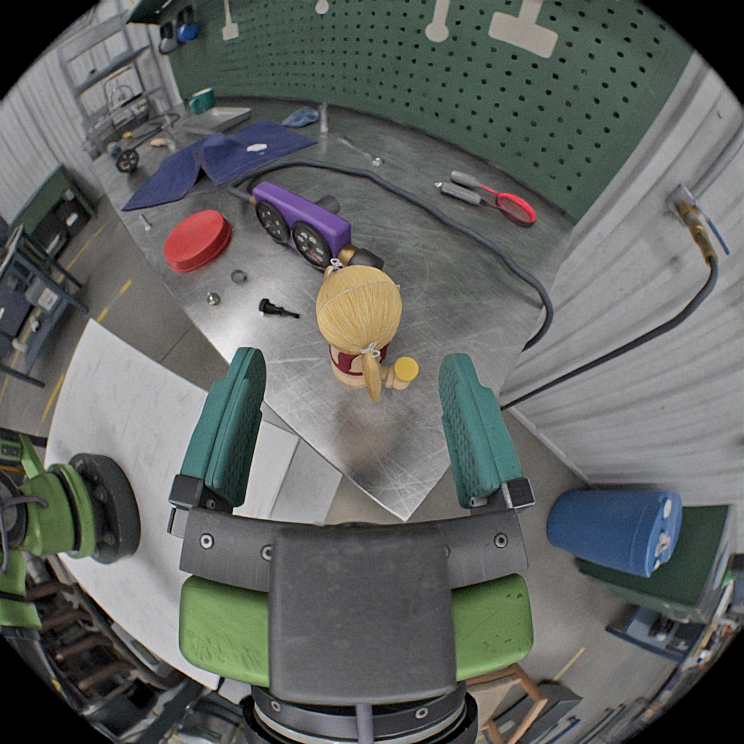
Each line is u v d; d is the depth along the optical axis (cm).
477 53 19.7
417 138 43.0
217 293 28.1
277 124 41.8
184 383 29.8
